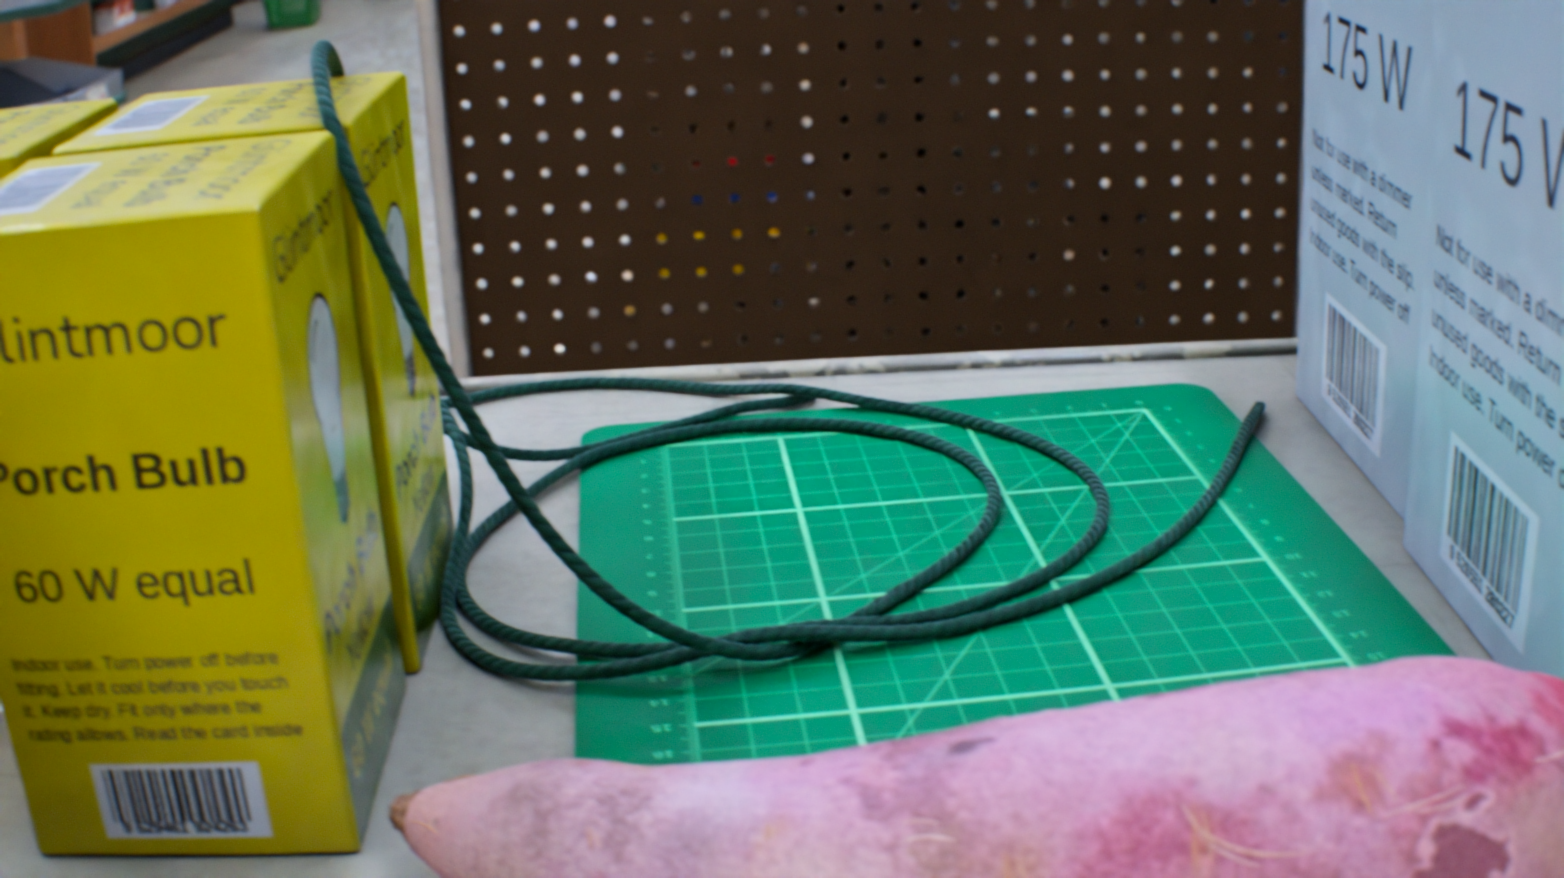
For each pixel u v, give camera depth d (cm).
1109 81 120.4
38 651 28.8
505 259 123.6
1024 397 50.4
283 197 28.2
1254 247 124.7
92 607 28.5
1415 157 39.2
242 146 31.2
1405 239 40.3
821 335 126.2
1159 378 52.2
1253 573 39.0
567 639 36.9
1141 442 46.8
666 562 41.1
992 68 119.9
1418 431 38.8
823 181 122.3
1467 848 21.4
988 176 122.5
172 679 29.1
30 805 29.9
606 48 118.7
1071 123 121.3
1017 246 124.3
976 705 34.2
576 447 47.2
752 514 43.5
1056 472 45.1
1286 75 120.4
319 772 29.9
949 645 36.6
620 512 43.9
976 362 53.7
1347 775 21.9
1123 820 22.2
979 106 120.8
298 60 739.4
